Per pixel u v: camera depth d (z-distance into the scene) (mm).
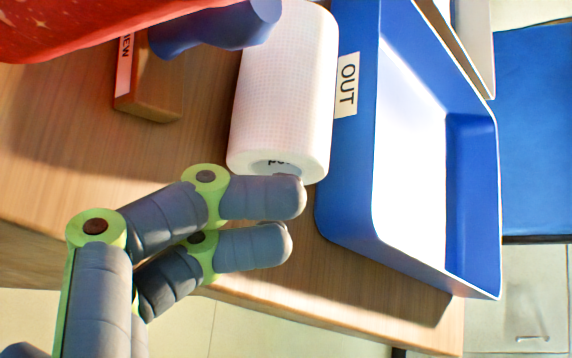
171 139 211
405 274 374
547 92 862
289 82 217
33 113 162
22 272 420
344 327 302
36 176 161
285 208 157
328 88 229
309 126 215
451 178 475
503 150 852
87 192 176
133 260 138
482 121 491
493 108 896
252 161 221
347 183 272
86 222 133
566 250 1685
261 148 209
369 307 326
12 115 156
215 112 234
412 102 419
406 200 385
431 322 405
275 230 164
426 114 442
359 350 1771
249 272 239
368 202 259
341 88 295
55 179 166
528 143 837
